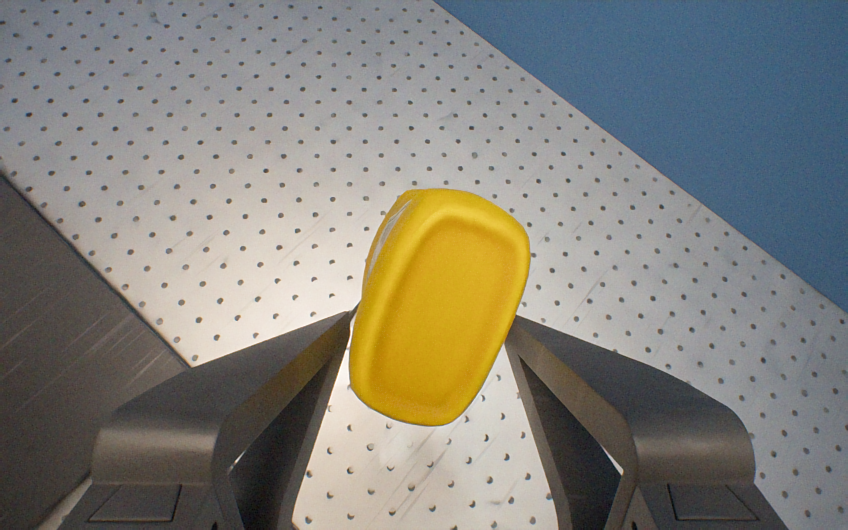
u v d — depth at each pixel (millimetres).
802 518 401
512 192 480
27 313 370
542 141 505
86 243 419
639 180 500
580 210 481
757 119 389
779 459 416
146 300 408
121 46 492
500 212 119
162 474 67
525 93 524
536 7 460
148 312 404
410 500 376
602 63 454
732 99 391
